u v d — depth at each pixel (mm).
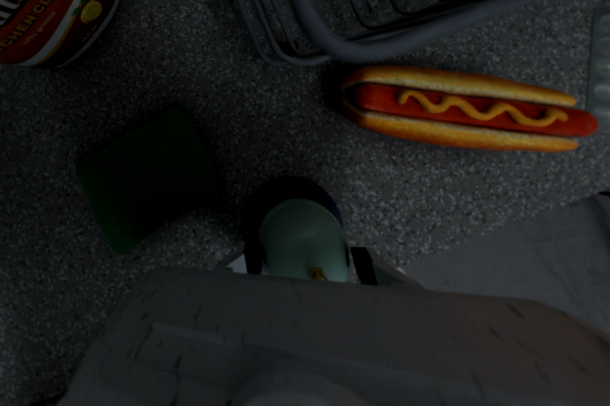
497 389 60
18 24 122
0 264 184
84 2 152
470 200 172
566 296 964
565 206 991
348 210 176
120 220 166
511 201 171
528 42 179
